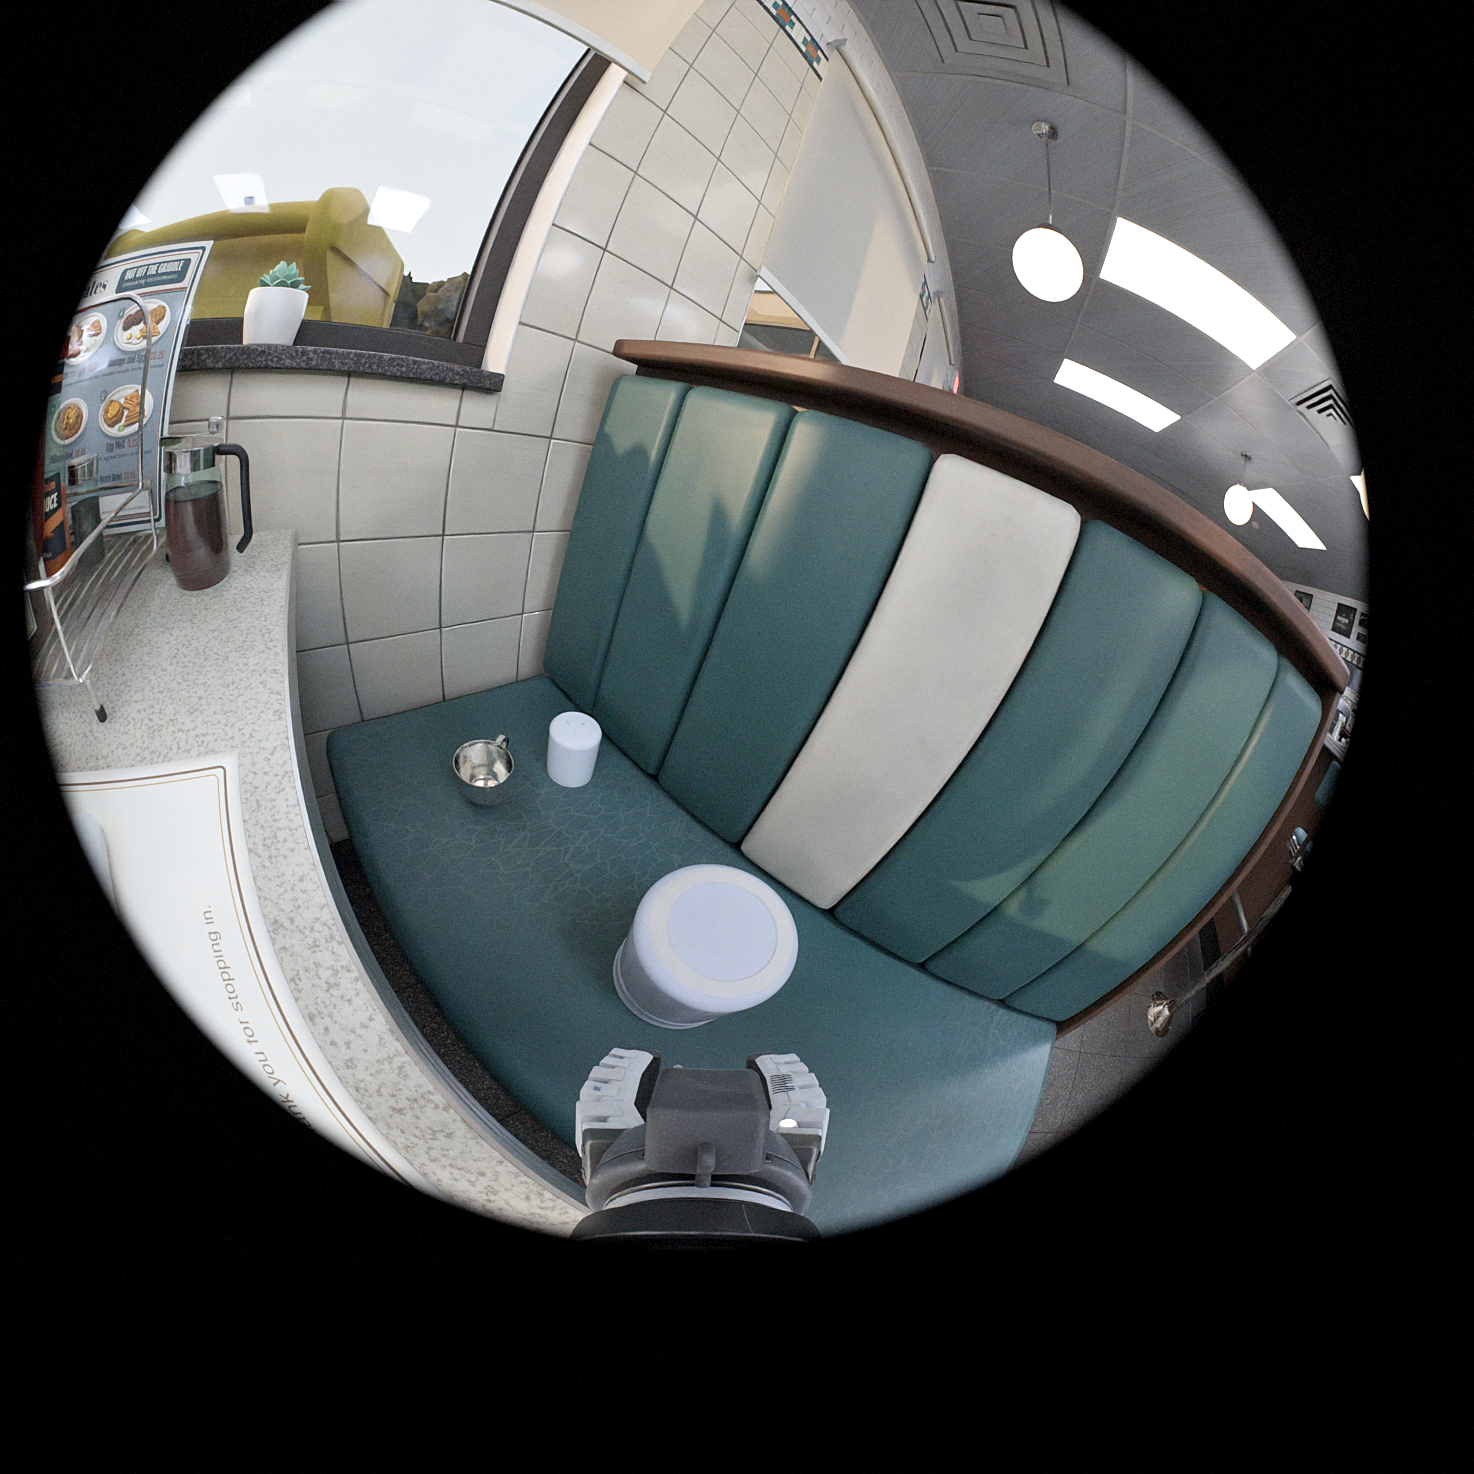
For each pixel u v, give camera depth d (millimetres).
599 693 591
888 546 342
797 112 519
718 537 450
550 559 668
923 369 1985
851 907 350
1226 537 125
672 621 495
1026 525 262
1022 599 266
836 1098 136
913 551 326
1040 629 270
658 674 512
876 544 345
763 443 411
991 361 2926
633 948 210
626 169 407
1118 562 210
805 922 364
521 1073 131
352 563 399
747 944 218
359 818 305
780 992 270
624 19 186
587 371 560
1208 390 912
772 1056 77
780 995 267
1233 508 1049
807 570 388
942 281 1811
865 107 607
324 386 289
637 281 539
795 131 553
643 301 568
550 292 450
